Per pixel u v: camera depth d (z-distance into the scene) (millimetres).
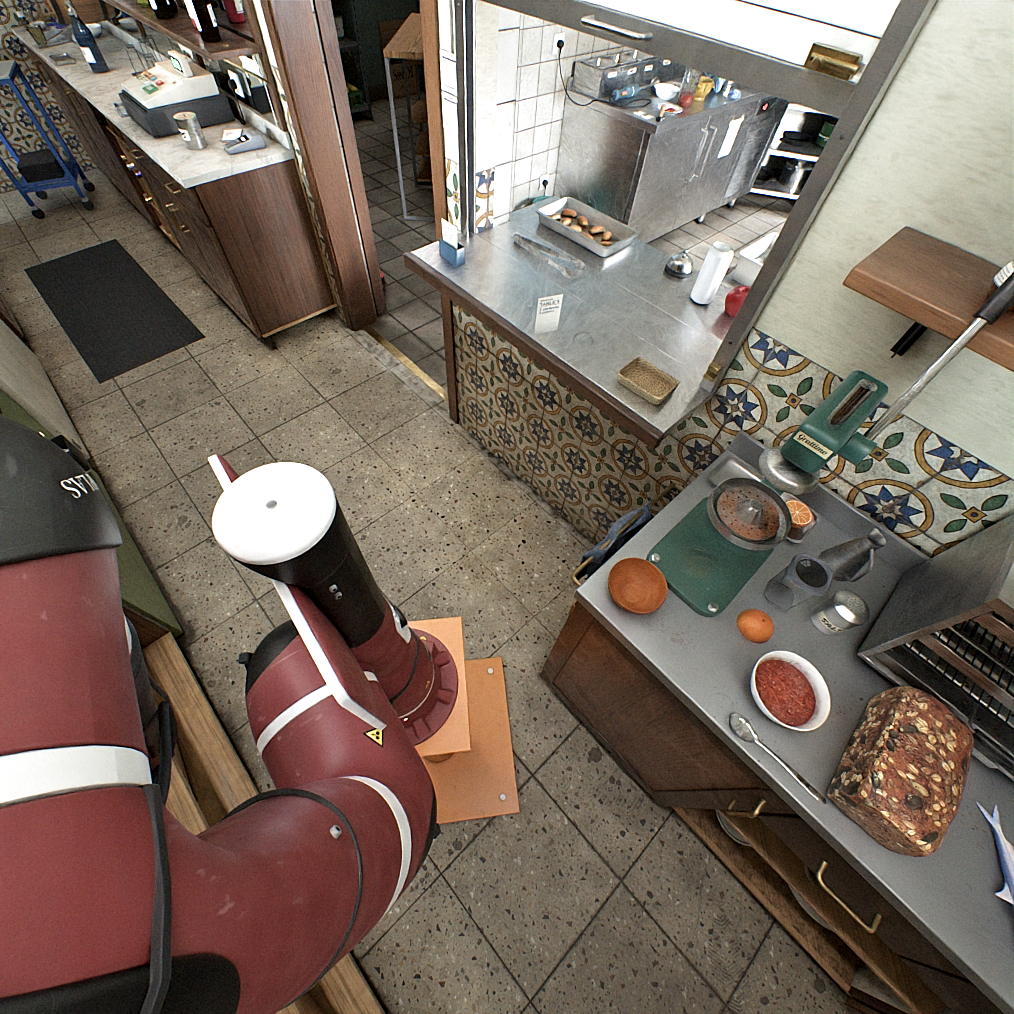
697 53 763
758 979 1285
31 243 3126
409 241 3347
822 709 804
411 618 1817
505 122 1285
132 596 1488
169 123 2051
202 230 2130
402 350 2683
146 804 136
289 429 2313
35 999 93
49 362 2492
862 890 781
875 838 727
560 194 3161
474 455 2283
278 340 2678
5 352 1878
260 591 1844
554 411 1705
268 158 2011
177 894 130
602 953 1303
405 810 368
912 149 658
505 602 1874
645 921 1347
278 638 507
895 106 646
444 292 1337
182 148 2015
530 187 3026
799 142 3671
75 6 2459
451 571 1937
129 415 2311
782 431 1071
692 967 1294
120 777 131
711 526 812
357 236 2373
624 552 1008
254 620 1779
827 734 824
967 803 771
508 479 2213
